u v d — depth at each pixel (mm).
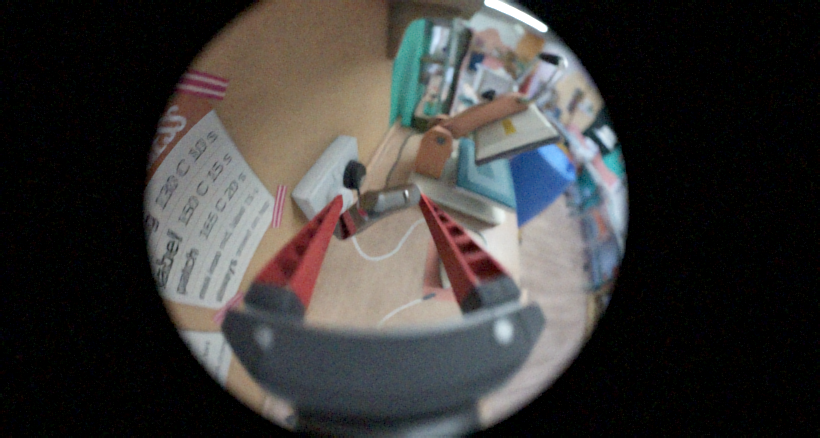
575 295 913
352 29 159
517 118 244
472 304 55
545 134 186
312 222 106
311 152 215
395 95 519
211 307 82
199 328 61
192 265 68
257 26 51
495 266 67
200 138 61
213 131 70
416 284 356
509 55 3013
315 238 88
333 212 124
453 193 465
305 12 78
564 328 739
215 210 92
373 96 348
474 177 403
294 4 61
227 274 109
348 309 318
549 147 755
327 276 356
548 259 1210
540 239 1346
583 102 1259
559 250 1258
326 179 218
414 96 924
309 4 73
